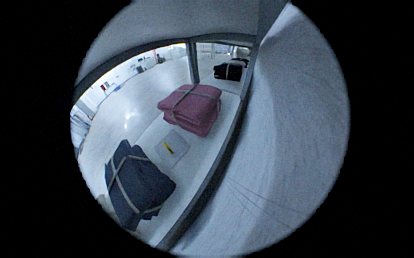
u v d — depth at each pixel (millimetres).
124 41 81
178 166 355
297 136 56
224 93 763
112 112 1033
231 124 545
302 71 54
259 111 270
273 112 147
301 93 60
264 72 336
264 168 96
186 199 242
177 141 449
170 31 200
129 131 702
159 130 502
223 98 709
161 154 389
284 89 112
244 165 190
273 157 88
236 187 148
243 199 88
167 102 384
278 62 150
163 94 1183
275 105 145
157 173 248
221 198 180
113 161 143
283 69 119
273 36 184
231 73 880
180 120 407
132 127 745
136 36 102
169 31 195
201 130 367
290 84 90
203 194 382
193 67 714
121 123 792
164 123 542
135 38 111
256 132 222
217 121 543
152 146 420
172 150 411
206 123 386
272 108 158
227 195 159
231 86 862
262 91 304
